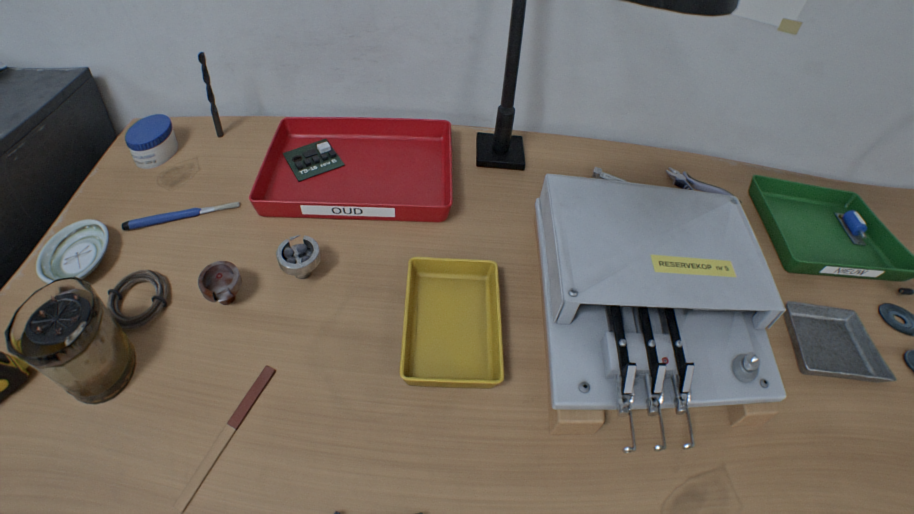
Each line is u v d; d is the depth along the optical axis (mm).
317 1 555
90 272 445
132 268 470
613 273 400
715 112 630
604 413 396
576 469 362
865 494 340
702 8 148
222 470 342
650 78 605
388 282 480
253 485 337
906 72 542
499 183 586
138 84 641
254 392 389
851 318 456
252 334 431
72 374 321
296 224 526
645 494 345
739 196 605
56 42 580
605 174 603
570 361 383
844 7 487
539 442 378
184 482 330
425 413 392
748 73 573
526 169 607
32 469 321
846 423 382
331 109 678
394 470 357
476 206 558
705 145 675
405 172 586
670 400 360
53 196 555
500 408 398
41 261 441
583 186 472
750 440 373
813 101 587
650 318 414
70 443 337
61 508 304
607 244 422
